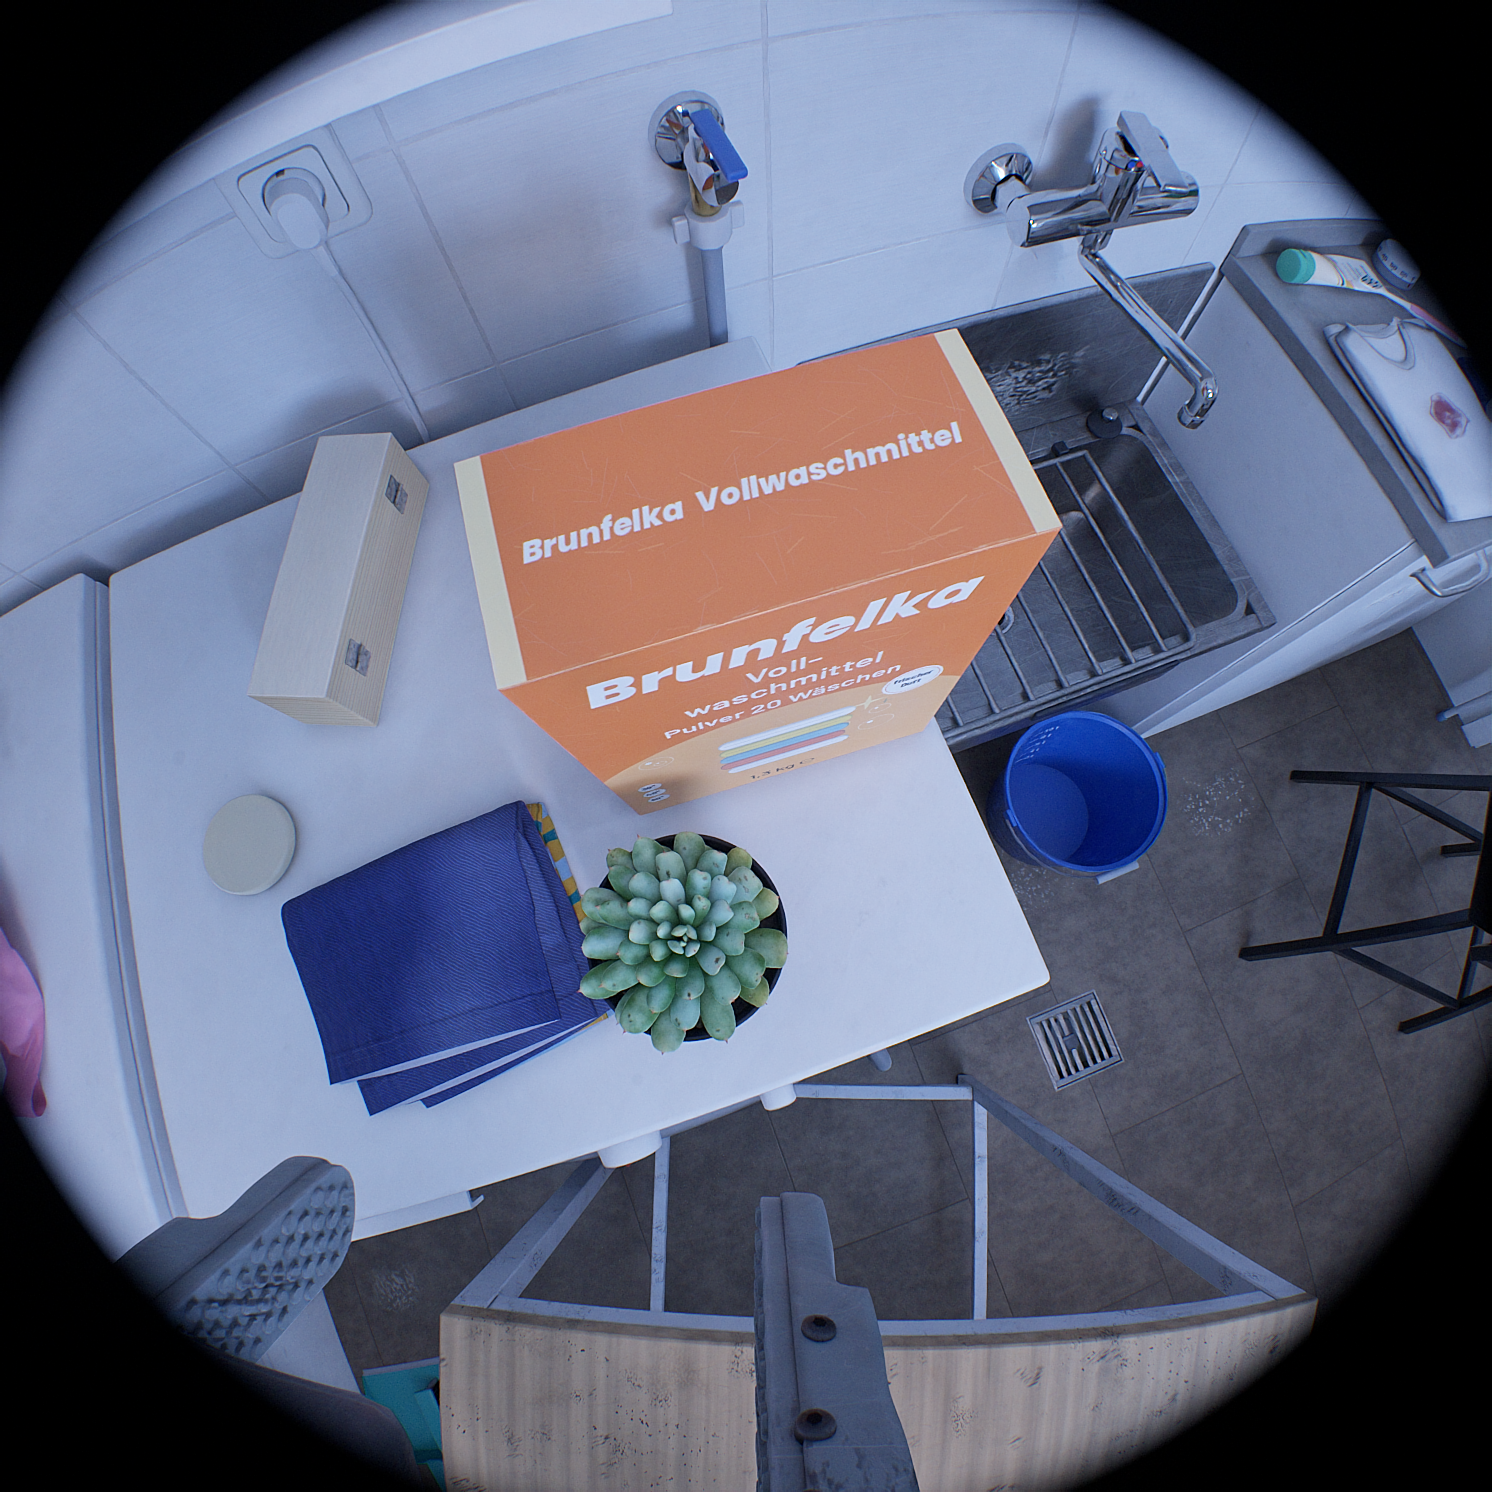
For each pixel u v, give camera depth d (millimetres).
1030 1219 1241
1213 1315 386
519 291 529
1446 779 1058
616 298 566
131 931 500
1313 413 712
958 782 469
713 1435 375
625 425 259
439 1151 419
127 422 488
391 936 440
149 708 513
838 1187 1276
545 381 622
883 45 427
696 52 402
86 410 460
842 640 280
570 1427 379
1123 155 483
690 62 407
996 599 286
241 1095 432
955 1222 1248
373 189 414
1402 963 1320
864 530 242
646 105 426
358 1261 1265
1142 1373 370
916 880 452
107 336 418
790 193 524
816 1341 77
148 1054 471
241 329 465
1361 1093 1256
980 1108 1185
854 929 446
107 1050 442
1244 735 1474
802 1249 96
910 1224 1251
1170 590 851
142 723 510
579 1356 392
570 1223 610
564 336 584
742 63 417
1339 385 665
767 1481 58
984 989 432
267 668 443
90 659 543
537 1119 423
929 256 627
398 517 510
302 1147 422
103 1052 442
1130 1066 1307
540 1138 420
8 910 473
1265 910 1371
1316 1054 1286
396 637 518
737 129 462
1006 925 442
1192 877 1399
